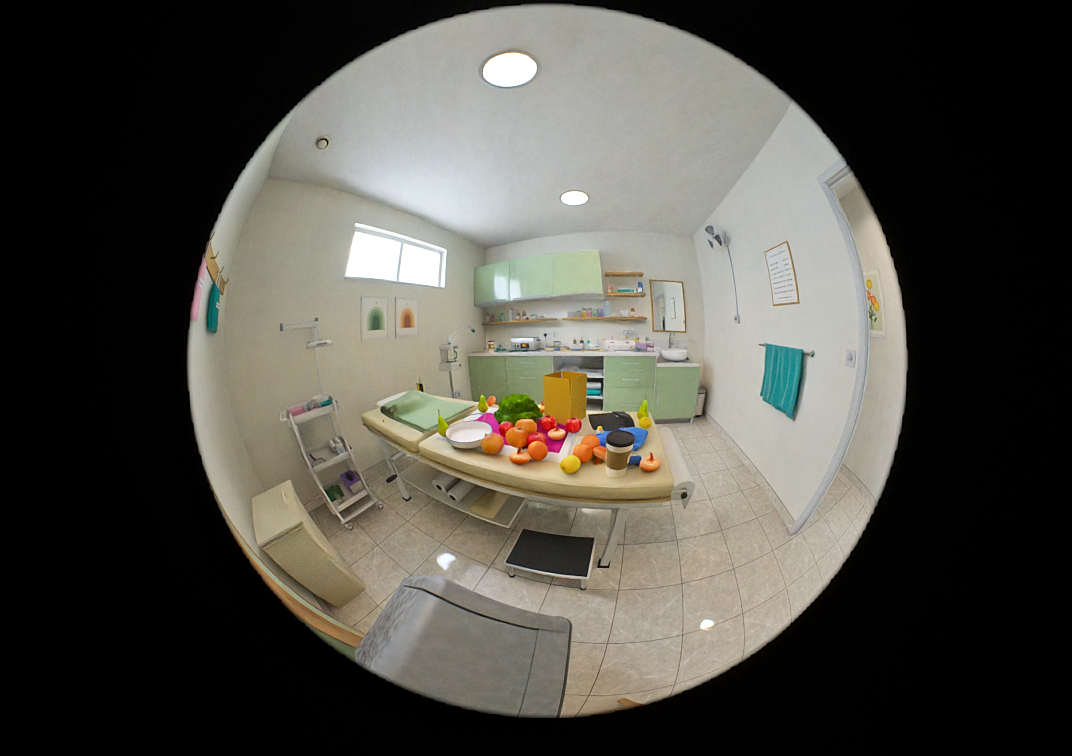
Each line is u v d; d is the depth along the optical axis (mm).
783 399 681
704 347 2386
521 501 985
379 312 1433
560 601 441
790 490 379
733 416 1486
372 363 1399
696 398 2063
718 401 1892
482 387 2852
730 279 1454
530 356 2584
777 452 670
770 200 424
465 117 487
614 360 2310
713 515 740
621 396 2342
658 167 972
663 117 400
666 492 496
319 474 649
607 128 656
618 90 279
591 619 310
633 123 548
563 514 1114
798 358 546
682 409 2134
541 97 404
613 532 593
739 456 1194
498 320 3124
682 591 316
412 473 1100
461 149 805
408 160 711
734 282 1379
